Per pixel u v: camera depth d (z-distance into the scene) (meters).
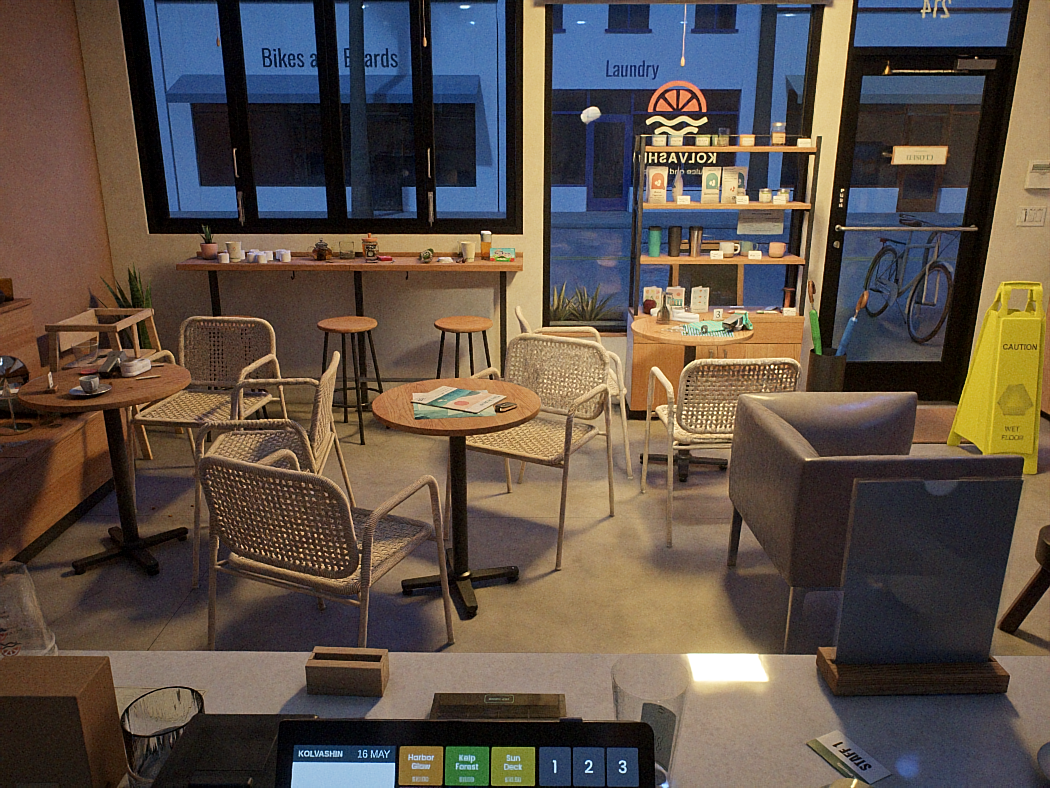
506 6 4.725
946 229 5.009
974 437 4.397
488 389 3.092
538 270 5.095
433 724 0.704
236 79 4.852
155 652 1.217
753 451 2.907
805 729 1.060
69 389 3.085
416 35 4.774
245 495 2.281
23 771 0.900
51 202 4.448
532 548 3.462
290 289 5.142
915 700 1.115
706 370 3.295
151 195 5.002
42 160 4.364
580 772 0.695
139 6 4.740
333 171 5.004
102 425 3.886
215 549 2.454
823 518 2.520
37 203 4.321
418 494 3.984
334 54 4.808
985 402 4.274
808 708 1.099
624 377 5.293
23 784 0.905
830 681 1.133
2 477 3.129
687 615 2.977
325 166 4.994
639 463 4.368
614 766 0.696
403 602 3.058
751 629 2.893
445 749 0.703
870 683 1.114
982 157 4.948
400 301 5.159
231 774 0.804
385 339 5.232
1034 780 0.976
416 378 5.021
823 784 0.970
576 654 1.213
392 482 4.123
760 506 2.833
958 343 5.286
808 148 4.554
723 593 3.122
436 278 5.114
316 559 2.293
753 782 0.973
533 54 4.729
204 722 0.876
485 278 5.112
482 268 4.744
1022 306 5.136
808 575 2.578
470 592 3.037
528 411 2.844
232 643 2.809
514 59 4.808
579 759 0.697
